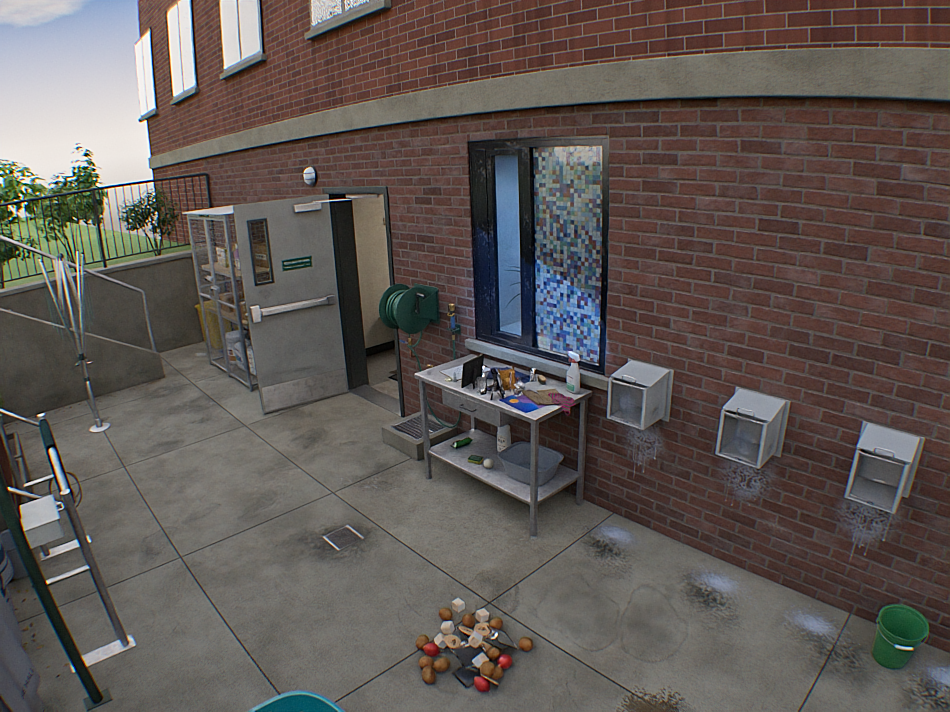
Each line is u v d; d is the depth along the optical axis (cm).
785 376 275.8
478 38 364.6
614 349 353.5
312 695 176.4
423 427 428.7
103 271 699.0
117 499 418.7
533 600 312.2
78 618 292.8
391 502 413.7
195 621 298.1
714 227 285.4
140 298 743.2
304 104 544.6
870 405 245.4
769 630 270.8
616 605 303.1
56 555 347.8
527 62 342.0
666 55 275.9
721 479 318.4
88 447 504.2
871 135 215.1
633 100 293.7
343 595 321.6
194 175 765.0
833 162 231.4
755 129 254.4
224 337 653.2
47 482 441.1
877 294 231.7
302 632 293.1
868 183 222.2
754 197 264.8
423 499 416.1
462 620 294.3
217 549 362.3
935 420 222.5
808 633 264.0
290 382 573.3
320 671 267.3
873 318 235.6
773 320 273.9
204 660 270.9
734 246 279.6
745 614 284.4
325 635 291.2
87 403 608.9
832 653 248.3
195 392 629.9
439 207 438.6
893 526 246.1
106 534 374.2
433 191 438.6
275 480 446.6
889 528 248.1
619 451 370.4
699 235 292.8
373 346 725.5
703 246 292.8
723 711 228.4
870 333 238.3
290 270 543.9
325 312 574.6
